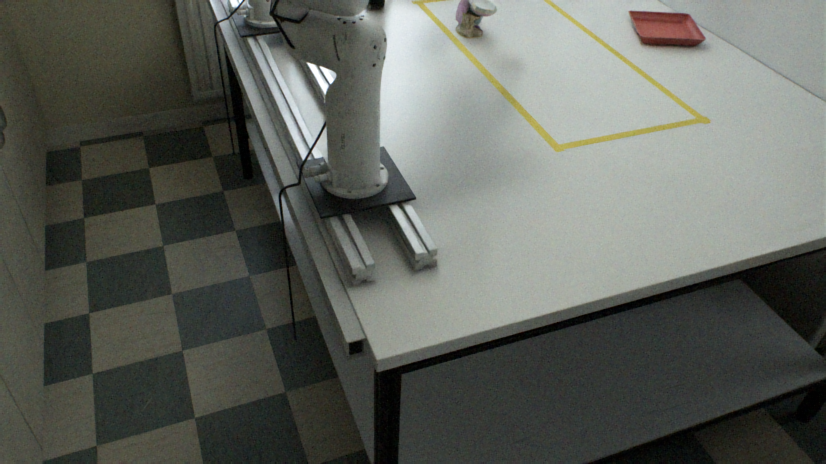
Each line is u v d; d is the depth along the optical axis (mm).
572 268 1181
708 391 1689
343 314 1085
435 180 1367
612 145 1489
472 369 1717
